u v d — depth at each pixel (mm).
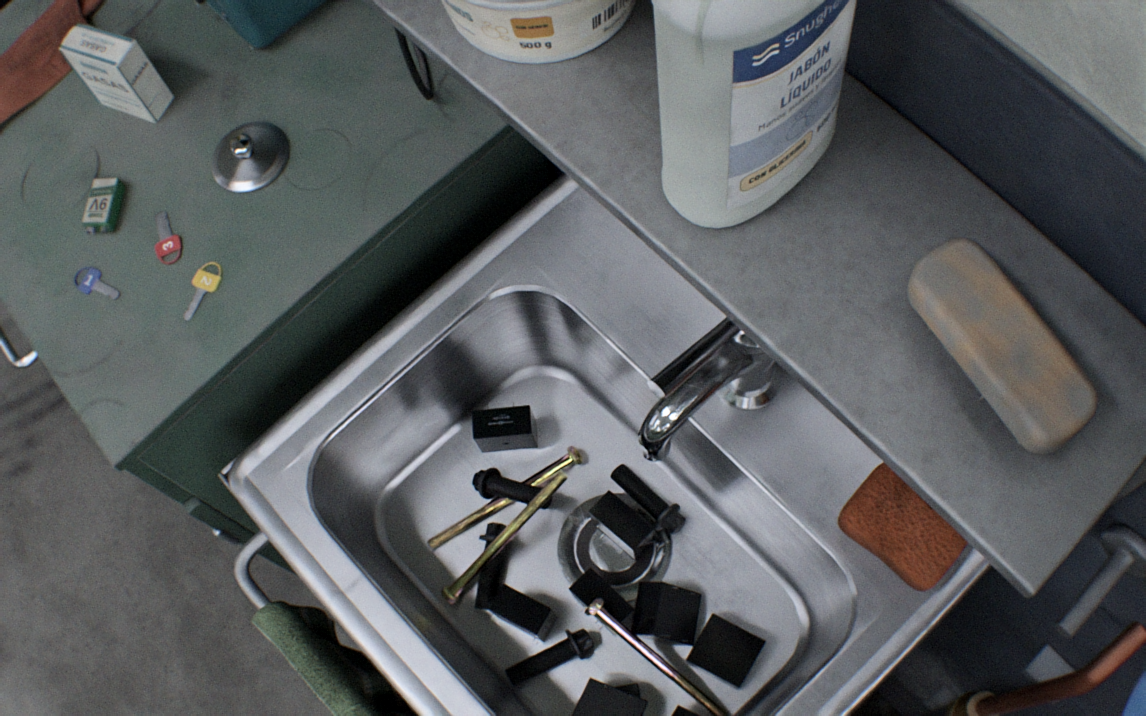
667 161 457
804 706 722
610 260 853
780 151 444
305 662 833
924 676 1246
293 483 813
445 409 920
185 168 903
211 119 919
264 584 1691
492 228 991
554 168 995
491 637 881
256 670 1642
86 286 870
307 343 902
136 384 835
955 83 452
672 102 409
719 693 848
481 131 885
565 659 853
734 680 823
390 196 871
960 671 1110
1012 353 420
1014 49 407
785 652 854
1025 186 463
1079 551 674
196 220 883
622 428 933
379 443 882
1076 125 405
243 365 853
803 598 864
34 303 873
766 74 384
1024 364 417
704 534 895
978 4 402
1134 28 340
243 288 856
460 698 746
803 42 381
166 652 1663
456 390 912
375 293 925
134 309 860
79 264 881
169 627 1678
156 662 1658
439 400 904
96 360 847
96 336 855
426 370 859
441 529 917
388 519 924
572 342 899
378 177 879
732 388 792
